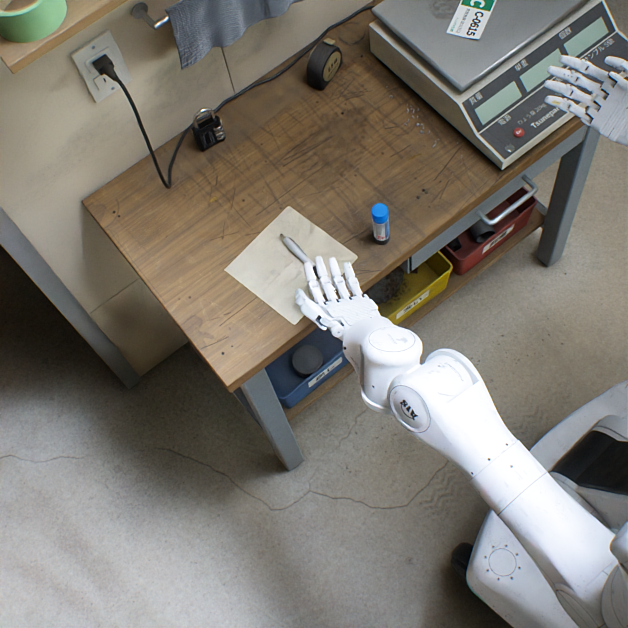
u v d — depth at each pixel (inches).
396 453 82.32
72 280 69.88
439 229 59.13
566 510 42.14
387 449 82.59
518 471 42.89
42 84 53.66
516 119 59.59
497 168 60.17
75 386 89.20
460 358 45.73
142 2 53.69
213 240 60.50
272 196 61.42
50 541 82.79
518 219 79.51
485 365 84.88
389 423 83.62
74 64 54.11
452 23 60.14
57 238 65.01
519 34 59.13
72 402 88.50
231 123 64.50
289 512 81.22
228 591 78.91
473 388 44.86
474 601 76.06
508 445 43.59
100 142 60.54
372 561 78.49
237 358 56.58
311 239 59.49
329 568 78.69
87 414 87.75
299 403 78.00
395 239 58.82
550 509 42.13
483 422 44.00
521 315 86.59
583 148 69.42
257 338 57.01
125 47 55.73
